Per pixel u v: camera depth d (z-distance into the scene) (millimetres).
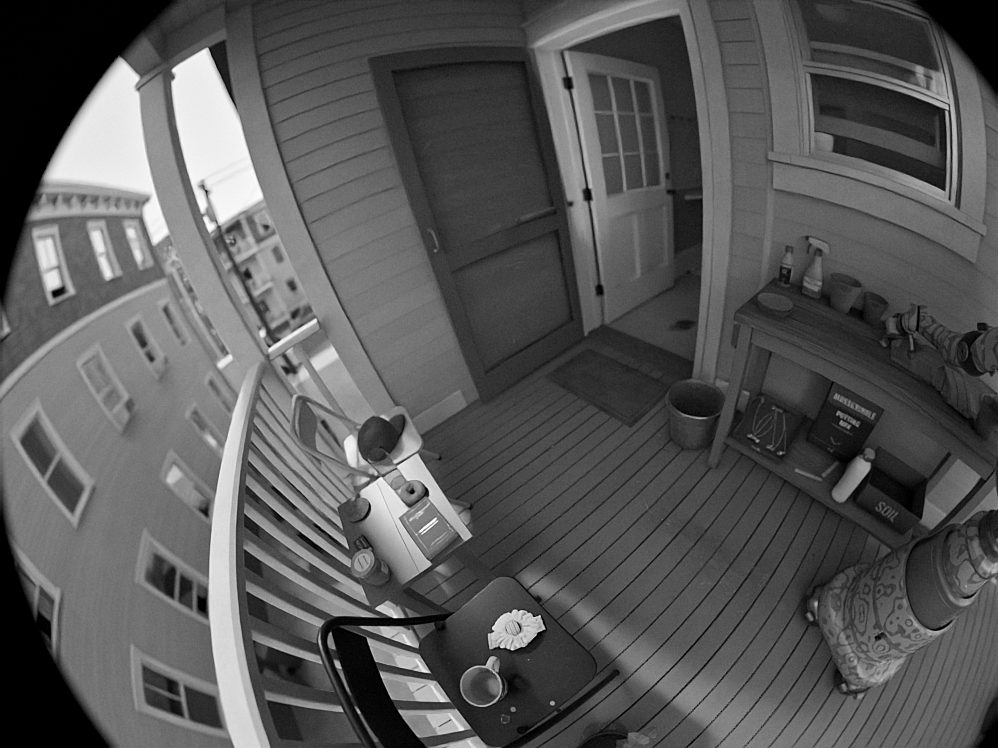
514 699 551
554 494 1490
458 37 899
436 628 690
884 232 603
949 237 373
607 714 767
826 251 784
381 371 1627
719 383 1651
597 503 1412
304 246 1083
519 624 668
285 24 386
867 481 812
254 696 205
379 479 1042
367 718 334
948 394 438
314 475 1133
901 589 399
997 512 181
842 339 721
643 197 2118
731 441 1242
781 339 818
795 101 557
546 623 685
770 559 1028
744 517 1194
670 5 575
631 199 2059
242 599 331
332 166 990
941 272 466
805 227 864
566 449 1678
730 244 1176
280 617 4573
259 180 800
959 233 328
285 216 961
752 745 534
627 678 856
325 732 2871
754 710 633
